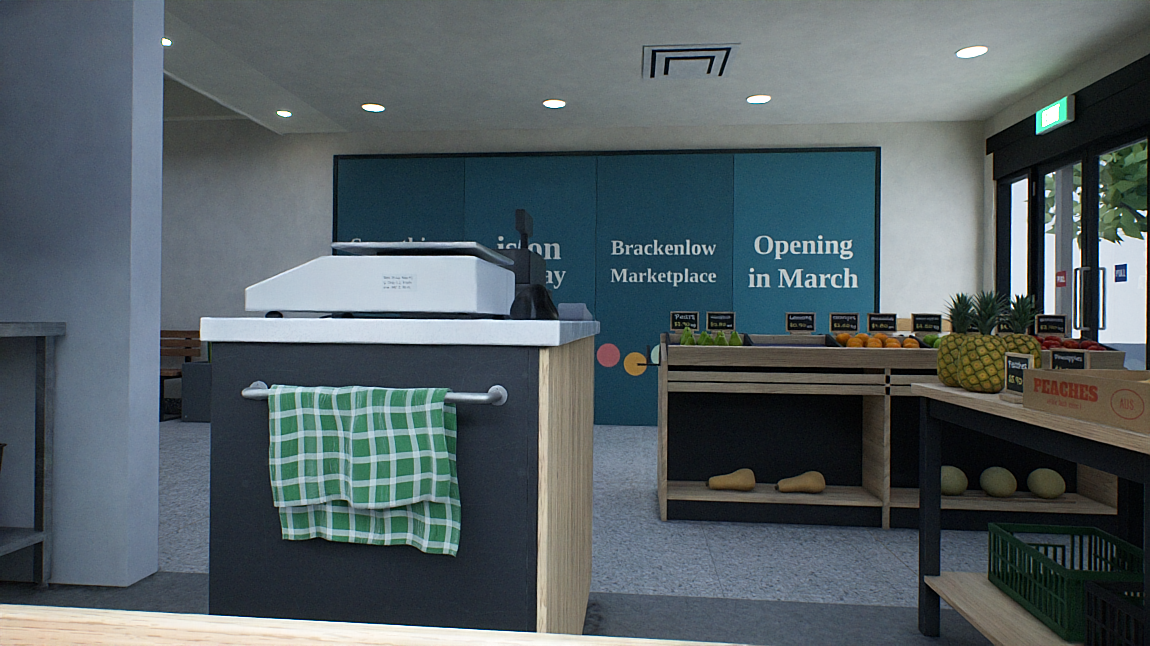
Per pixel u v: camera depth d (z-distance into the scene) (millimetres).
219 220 6482
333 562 1114
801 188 5920
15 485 2369
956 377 1928
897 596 2306
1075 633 1589
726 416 3421
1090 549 1932
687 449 3439
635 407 6051
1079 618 1705
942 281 5842
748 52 4400
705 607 2203
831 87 5038
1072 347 3063
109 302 2338
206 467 4197
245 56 4544
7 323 2114
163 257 6536
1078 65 4569
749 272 5960
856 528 3068
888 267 5885
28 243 2368
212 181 6491
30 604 2179
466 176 6209
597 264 6090
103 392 2338
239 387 1131
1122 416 1195
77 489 2346
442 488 1036
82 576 2343
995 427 1642
